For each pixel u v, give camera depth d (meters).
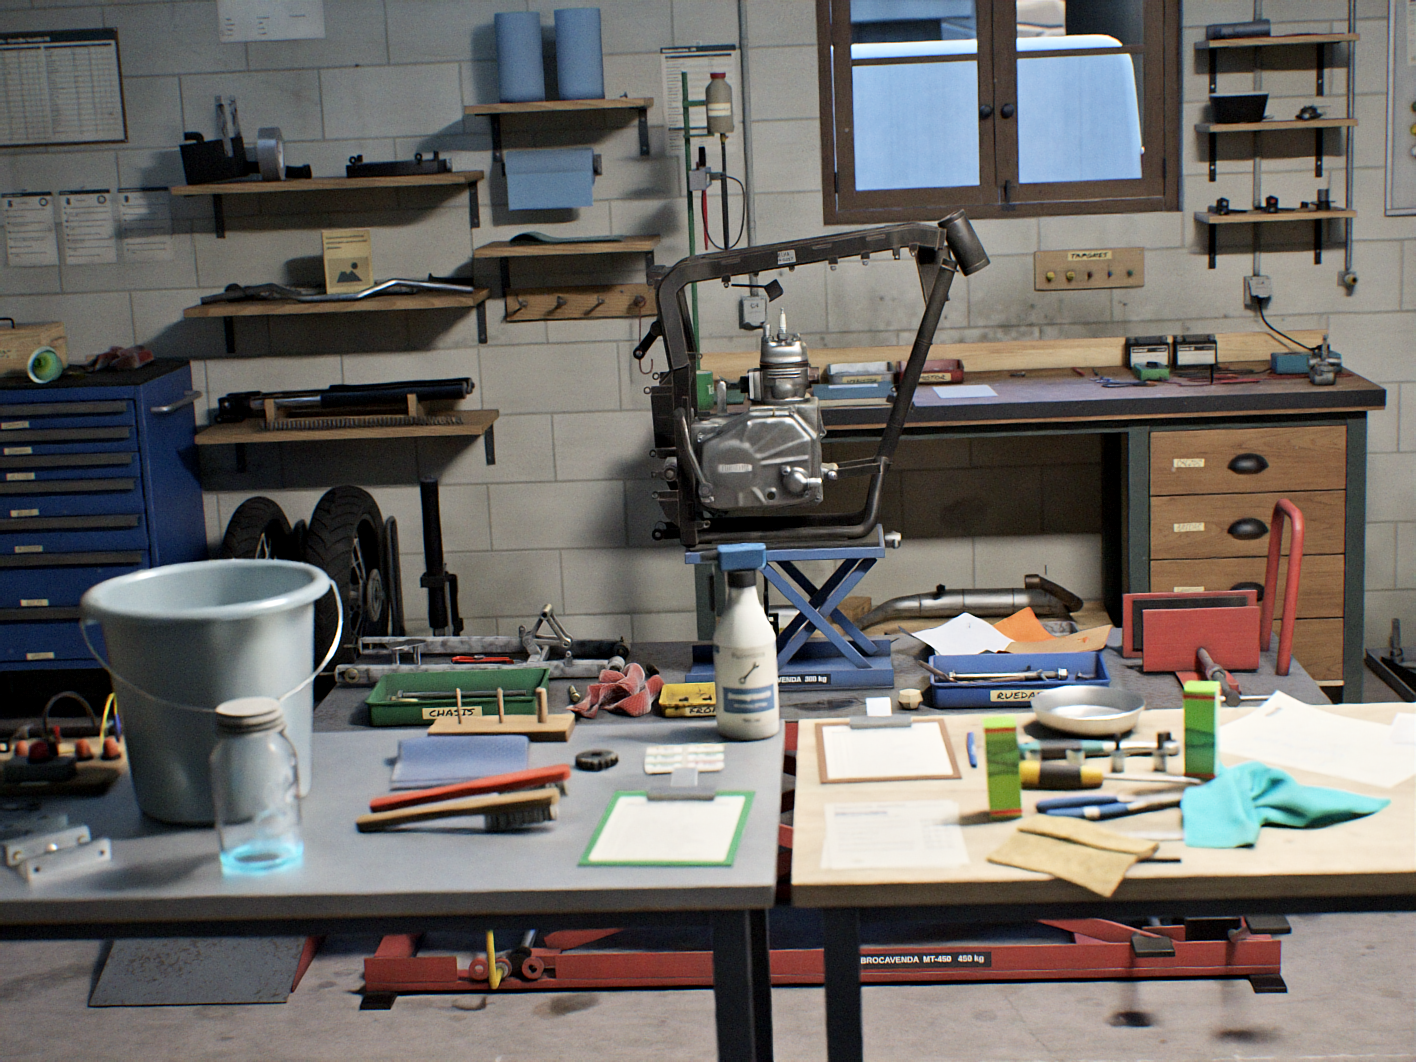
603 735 2.798
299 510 6.258
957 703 3.925
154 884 2.326
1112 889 2.204
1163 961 4.020
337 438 5.881
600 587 6.254
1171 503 5.497
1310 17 5.821
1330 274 5.957
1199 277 5.978
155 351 6.187
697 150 5.980
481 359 6.138
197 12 5.985
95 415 5.721
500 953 4.311
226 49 6.001
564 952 4.301
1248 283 5.925
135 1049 3.941
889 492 6.150
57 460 5.725
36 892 2.318
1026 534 6.152
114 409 5.688
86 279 6.155
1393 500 6.074
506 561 6.254
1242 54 5.851
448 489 6.221
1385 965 4.059
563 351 6.120
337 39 5.979
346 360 6.161
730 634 2.720
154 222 6.106
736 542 4.082
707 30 5.917
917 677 4.153
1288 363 5.673
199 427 6.225
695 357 3.983
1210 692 2.485
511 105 5.673
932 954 4.042
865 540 4.059
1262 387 5.484
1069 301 6.012
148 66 6.023
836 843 2.353
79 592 5.823
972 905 2.290
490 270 6.085
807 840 2.370
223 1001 4.121
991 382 5.806
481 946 4.351
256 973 4.185
